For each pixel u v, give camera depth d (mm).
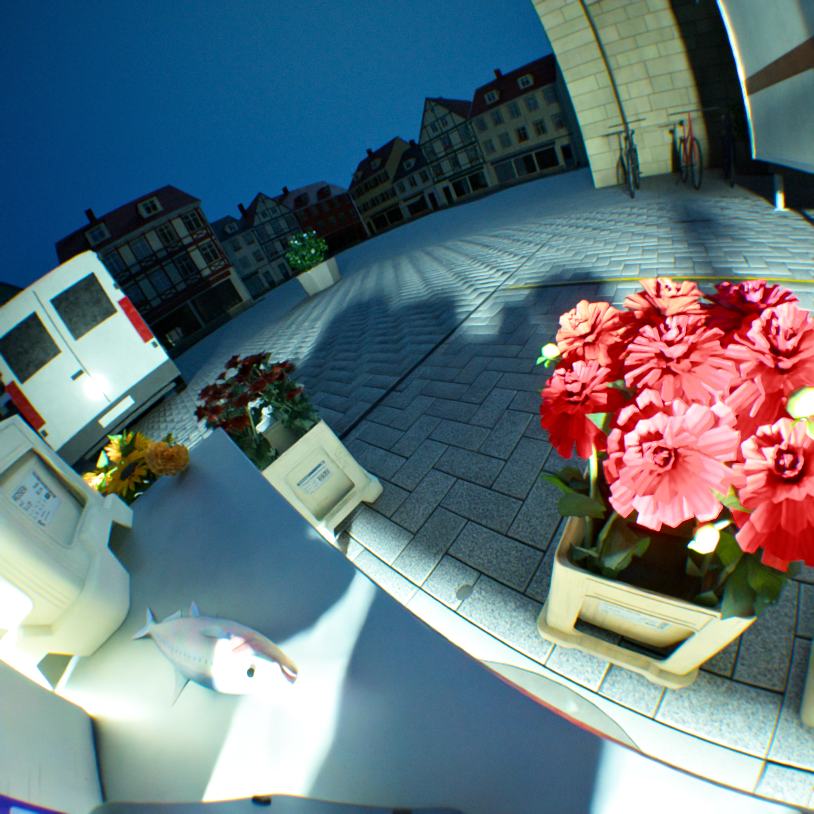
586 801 52
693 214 1881
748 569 133
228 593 221
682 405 137
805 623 192
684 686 264
